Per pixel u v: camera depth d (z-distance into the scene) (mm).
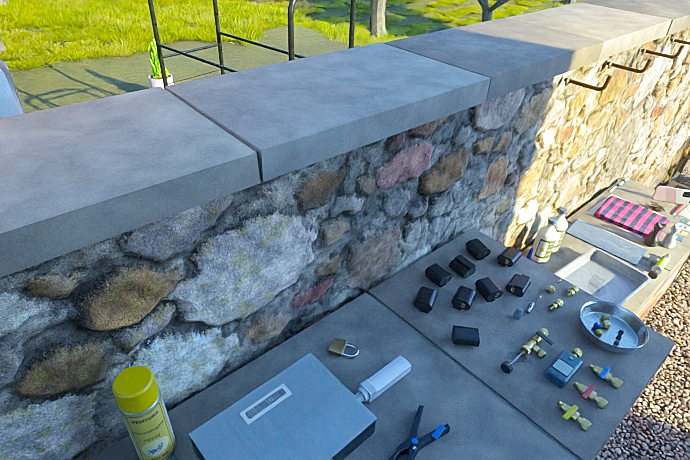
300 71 1087
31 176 660
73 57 4900
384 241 1185
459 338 1060
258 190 847
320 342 1072
